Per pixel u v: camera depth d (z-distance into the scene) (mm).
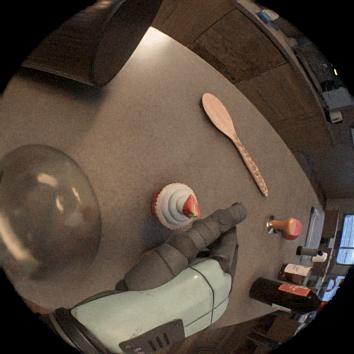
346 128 1554
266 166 447
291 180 535
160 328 69
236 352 1718
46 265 189
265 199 438
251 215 404
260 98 1461
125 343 56
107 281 236
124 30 130
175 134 310
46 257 191
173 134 308
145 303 74
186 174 317
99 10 77
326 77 984
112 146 255
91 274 225
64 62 116
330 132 1256
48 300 176
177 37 1130
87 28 87
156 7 148
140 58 280
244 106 417
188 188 269
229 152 373
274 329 1551
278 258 487
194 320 82
